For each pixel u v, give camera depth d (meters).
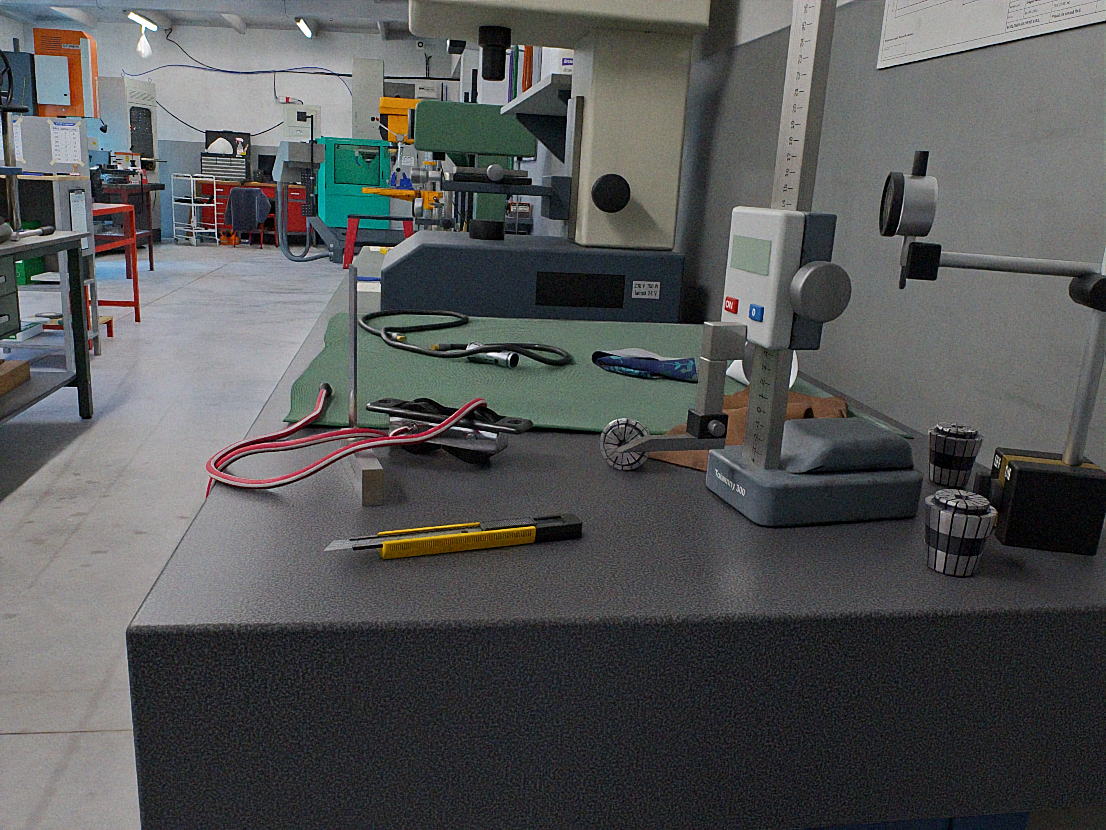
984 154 0.868
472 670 0.452
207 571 0.482
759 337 0.576
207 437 3.679
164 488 3.083
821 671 0.485
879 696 0.495
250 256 10.860
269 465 0.658
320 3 9.687
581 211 1.634
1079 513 0.571
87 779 1.621
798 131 0.564
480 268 1.543
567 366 1.067
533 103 2.550
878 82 1.069
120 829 1.504
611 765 0.480
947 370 0.924
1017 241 0.819
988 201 0.861
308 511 0.575
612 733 0.475
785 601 0.488
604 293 1.587
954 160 0.917
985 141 0.867
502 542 0.537
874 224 1.075
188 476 3.214
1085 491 0.567
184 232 12.822
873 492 0.608
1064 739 0.525
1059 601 0.507
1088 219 0.732
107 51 12.069
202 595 0.455
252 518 0.558
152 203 11.793
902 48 1.010
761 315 0.571
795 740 0.494
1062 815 0.747
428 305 1.545
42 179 4.384
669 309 1.613
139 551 2.579
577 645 0.458
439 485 0.638
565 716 0.468
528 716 0.464
